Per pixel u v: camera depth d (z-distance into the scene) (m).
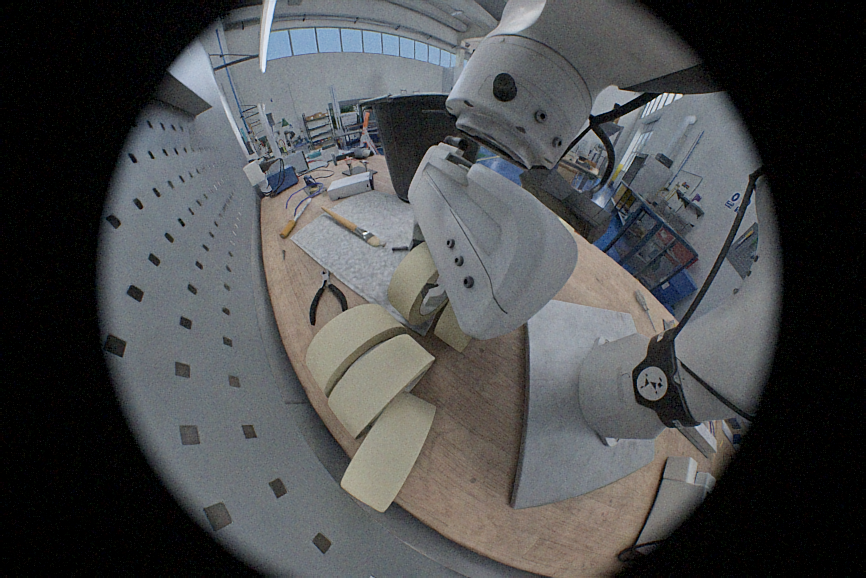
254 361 0.083
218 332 0.060
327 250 0.316
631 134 3.875
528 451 0.126
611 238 2.125
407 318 0.174
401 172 0.340
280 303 0.238
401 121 0.230
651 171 1.612
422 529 0.081
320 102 3.735
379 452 0.071
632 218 0.898
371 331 0.126
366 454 0.068
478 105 0.054
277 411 0.070
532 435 0.138
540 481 0.099
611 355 0.150
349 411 0.087
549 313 0.241
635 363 0.105
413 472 0.121
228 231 0.129
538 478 0.102
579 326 0.226
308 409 0.169
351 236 0.344
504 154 0.092
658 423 0.053
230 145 0.201
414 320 0.190
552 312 0.242
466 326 0.081
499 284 0.061
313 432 0.138
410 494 0.103
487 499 0.098
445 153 0.115
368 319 0.135
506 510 0.085
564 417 0.146
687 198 0.813
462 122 0.073
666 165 1.278
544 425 0.144
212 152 0.102
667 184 1.413
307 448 0.066
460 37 4.020
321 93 3.469
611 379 0.126
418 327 0.232
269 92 2.062
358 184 0.450
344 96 4.195
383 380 0.100
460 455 0.137
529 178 0.125
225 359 0.055
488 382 0.193
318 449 0.119
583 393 0.155
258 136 2.878
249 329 0.100
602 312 0.242
